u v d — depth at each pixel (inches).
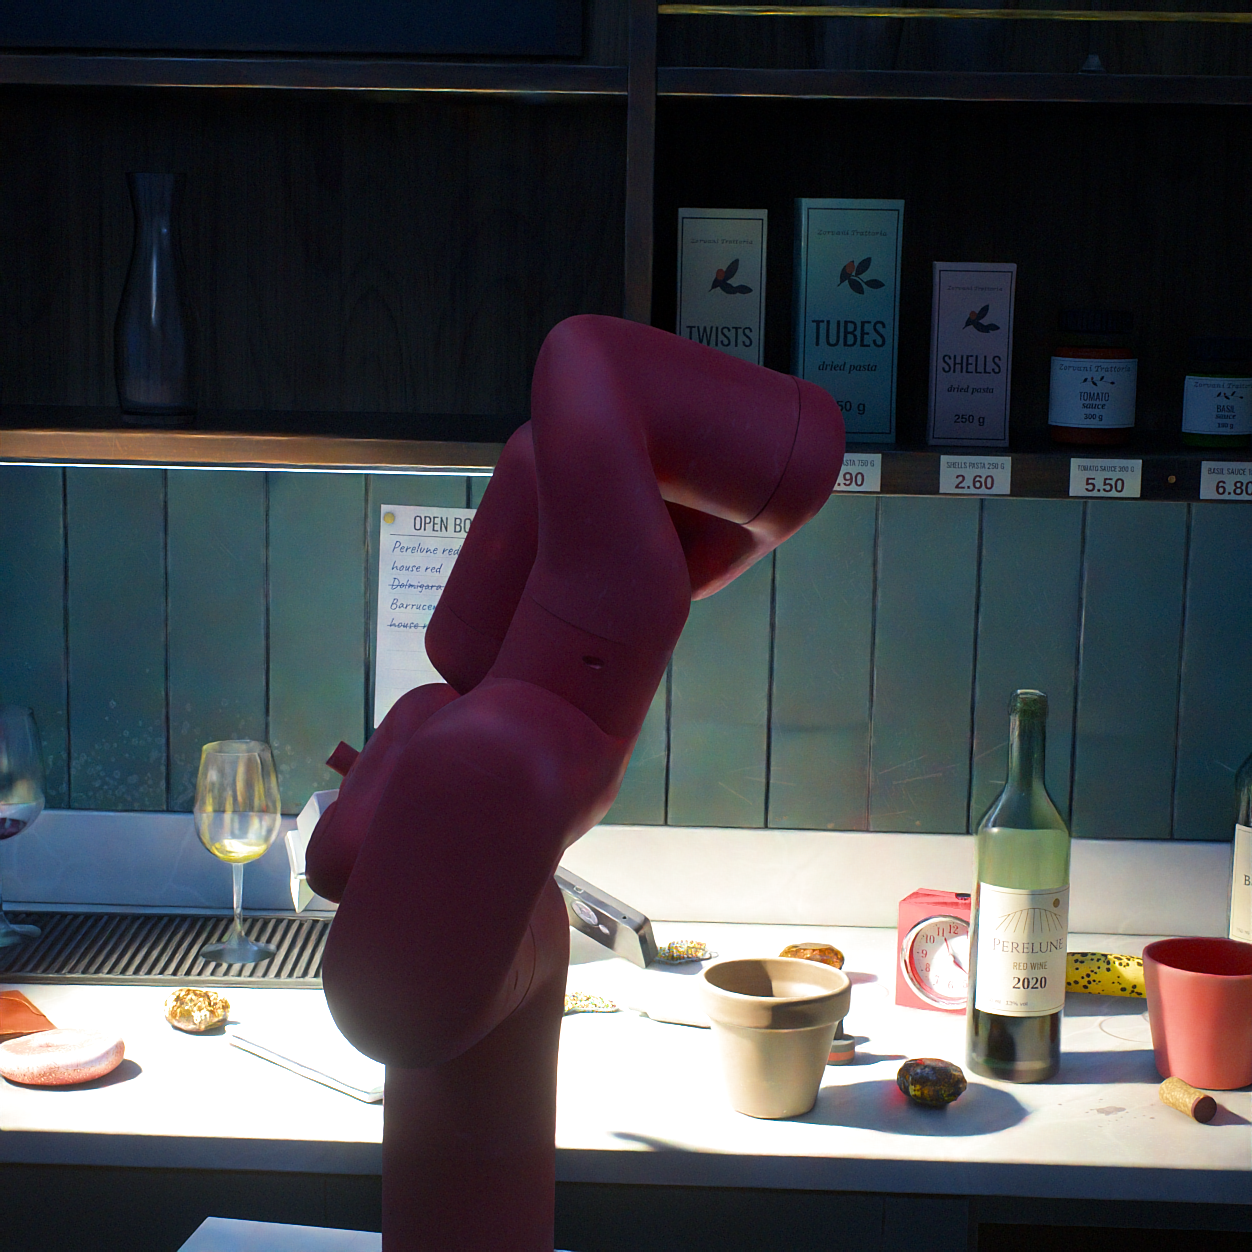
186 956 89.19
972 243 91.17
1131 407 83.91
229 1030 79.87
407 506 93.34
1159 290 91.16
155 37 90.72
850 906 94.80
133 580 94.24
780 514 54.00
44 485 93.81
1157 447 84.66
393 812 50.39
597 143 91.15
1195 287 91.09
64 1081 76.05
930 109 87.89
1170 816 94.07
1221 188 90.51
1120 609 92.91
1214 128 90.19
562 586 51.69
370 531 93.59
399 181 91.65
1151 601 92.82
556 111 91.03
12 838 95.70
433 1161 54.09
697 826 94.92
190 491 93.62
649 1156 72.51
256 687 94.68
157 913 93.75
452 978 50.39
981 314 82.92
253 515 93.67
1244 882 85.86
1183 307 91.22
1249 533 92.28
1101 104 81.24
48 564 94.27
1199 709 93.37
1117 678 93.32
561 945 54.97
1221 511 92.20
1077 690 93.61
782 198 91.19
